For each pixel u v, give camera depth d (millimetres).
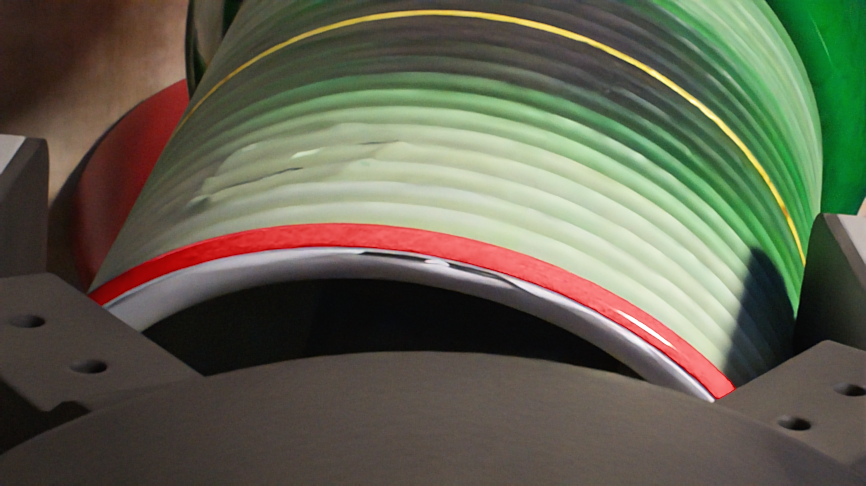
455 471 84
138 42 449
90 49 445
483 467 85
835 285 210
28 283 154
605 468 87
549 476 85
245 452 86
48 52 441
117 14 442
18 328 146
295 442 87
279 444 87
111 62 449
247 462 86
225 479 84
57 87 447
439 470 84
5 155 202
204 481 84
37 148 206
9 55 438
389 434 87
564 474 85
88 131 457
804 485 94
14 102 445
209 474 85
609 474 86
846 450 145
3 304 150
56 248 473
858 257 207
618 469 87
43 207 213
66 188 464
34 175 205
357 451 86
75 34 441
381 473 84
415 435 87
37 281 155
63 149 458
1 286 153
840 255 209
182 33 452
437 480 83
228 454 87
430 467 84
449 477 84
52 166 459
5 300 151
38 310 150
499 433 88
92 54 446
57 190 463
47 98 448
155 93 459
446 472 84
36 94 446
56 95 448
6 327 146
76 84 449
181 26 451
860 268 204
